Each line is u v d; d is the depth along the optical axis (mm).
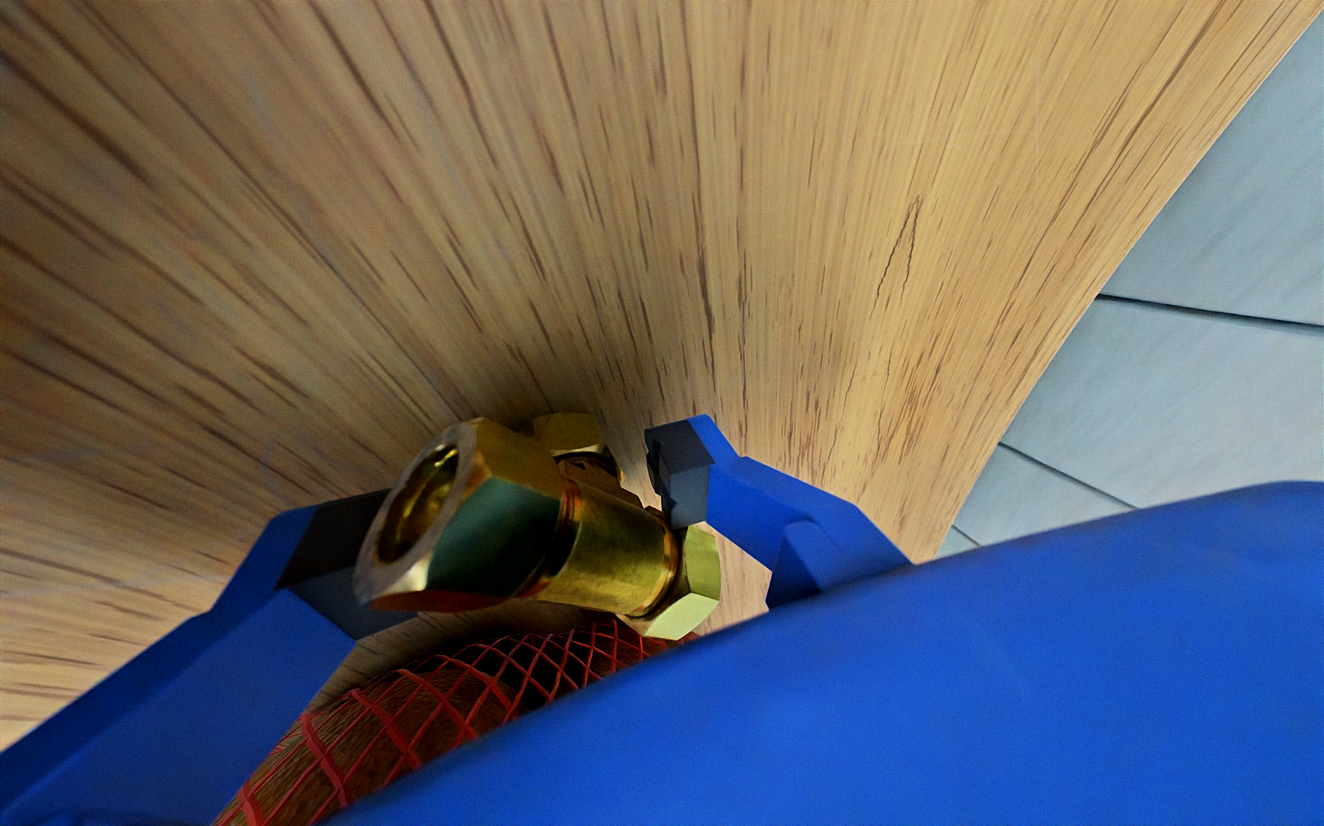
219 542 81
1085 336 210
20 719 89
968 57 83
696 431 80
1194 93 110
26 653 82
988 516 296
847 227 93
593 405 94
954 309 125
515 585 53
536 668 154
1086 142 106
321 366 70
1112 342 203
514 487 51
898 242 102
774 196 82
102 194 54
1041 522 267
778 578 64
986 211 107
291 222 59
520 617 132
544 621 139
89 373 63
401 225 63
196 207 56
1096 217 124
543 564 58
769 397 117
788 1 67
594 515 65
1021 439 253
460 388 79
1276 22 108
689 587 77
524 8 56
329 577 59
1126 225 131
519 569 53
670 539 81
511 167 63
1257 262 169
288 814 84
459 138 60
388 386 75
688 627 86
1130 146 113
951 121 89
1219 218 171
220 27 51
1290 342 171
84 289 58
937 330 128
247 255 60
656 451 80
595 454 83
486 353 77
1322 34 151
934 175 95
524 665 150
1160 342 192
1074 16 88
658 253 79
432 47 55
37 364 61
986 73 86
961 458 192
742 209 81
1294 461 183
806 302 101
